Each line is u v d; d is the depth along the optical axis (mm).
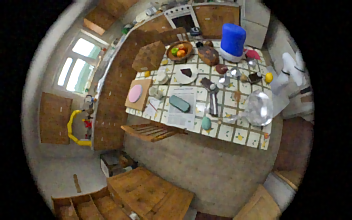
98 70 1322
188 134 1265
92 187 771
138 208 583
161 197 864
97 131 1300
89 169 1124
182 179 1198
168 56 630
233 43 267
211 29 889
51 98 424
